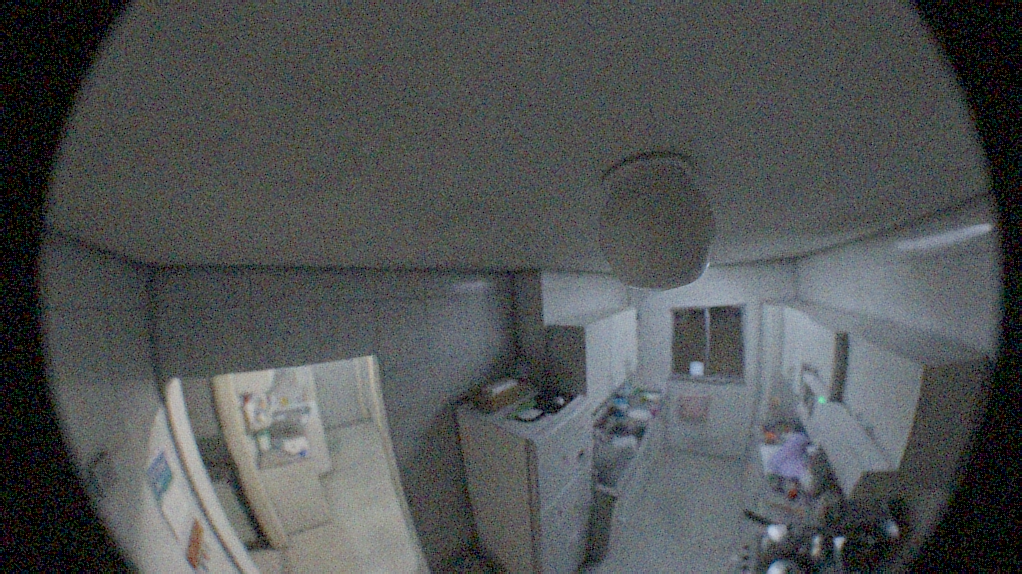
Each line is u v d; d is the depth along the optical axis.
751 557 0.602
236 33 0.060
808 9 0.050
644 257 0.291
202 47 0.052
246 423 1.300
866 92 0.078
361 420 4.029
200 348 0.555
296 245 0.578
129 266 0.277
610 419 2.501
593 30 0.121
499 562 1.238
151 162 0.099
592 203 0.486
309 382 3.369
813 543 0.409
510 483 1.134
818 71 0.092
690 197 0.262
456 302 1.588
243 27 0.059
